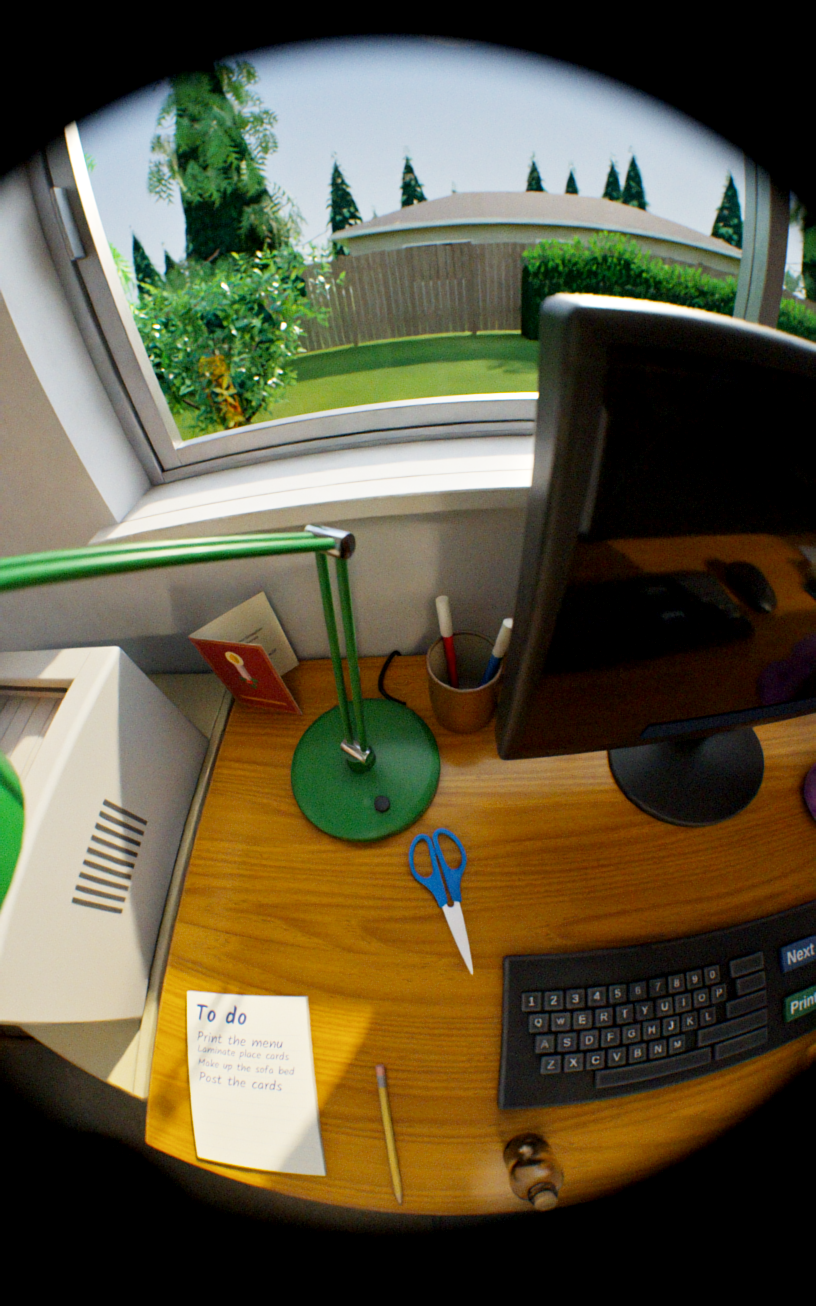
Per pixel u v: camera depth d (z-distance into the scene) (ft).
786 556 0.450
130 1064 0.776
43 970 0.618
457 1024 0.818
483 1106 0.640
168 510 1.260
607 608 0.557
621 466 0.385
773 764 1.100
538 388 0.406
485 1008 0.838
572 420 0.357
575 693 0.740
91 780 0.964
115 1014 0.784
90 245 0.738
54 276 0.766
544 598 0.552
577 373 0.319
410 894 1.093
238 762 1.477
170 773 1.339
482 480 1.063
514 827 1.183
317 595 1.543
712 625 0.577
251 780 1.419
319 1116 0.654
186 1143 0.550
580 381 0.324
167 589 1.553
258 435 1.329
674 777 1.134
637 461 0.378
